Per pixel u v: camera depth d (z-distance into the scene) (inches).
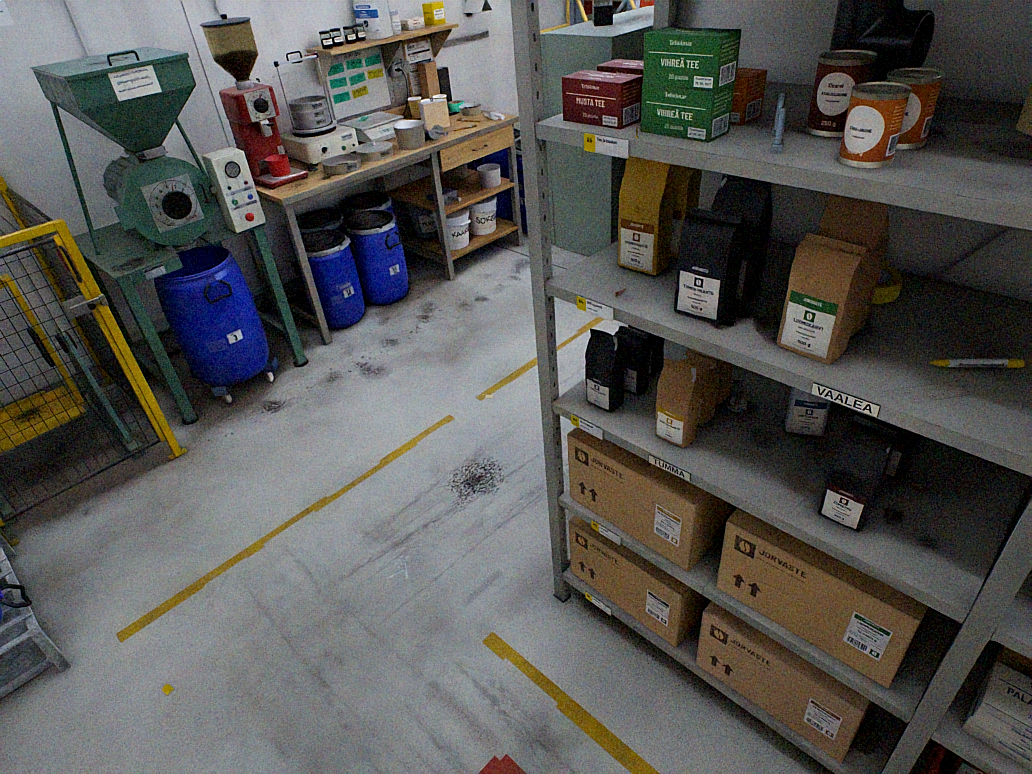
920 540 49.22
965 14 44.77
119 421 117.28
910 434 51.28
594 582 79.60
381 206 158.19
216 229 119.98
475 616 85.41
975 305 49.71
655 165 53.60
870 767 61.82
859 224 43.85
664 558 66.55
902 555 48.27
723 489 55.03
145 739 75.70
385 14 146.38
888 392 42.20
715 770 68.11
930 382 42.67
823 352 44.81
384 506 102.91
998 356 44.33
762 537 55.81
